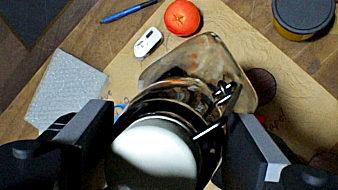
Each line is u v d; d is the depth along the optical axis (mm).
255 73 540
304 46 536
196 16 543
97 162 80
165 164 70
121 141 72
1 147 55
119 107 611
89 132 69
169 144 70
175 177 70
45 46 1666
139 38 611
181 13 534
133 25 616
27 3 1718
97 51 632
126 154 71
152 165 70
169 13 543
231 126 94
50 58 658
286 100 537
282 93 539
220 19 574
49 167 50
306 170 55
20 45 1709
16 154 52
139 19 614
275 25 529
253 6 562
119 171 72
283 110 537
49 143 59
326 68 524
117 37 623
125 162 71
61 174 56
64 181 58
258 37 555
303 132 526
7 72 1720
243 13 565
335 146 512
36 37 1685
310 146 522
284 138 534
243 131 80
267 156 66
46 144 59
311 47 533
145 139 70
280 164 63
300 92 532
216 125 76
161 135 70
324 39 528
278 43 547
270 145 72
